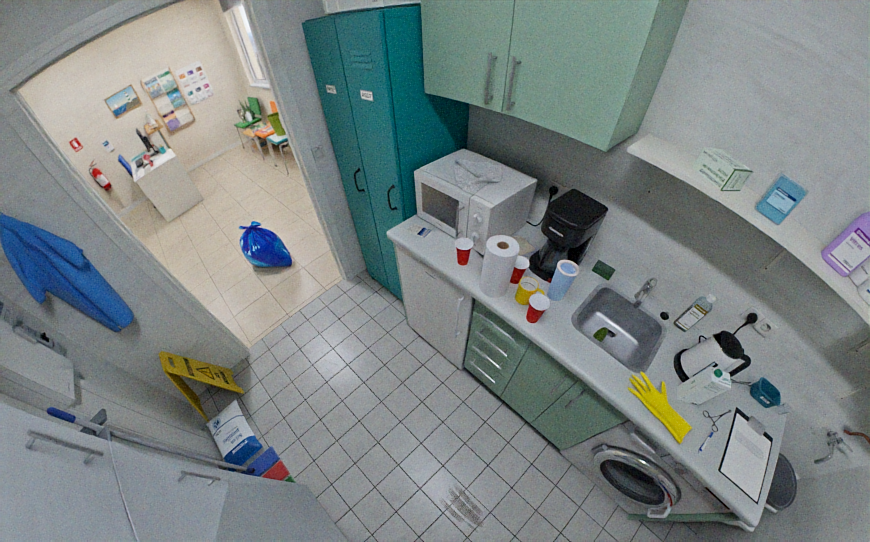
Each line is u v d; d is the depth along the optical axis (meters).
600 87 0.577
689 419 0.884
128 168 2.822
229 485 0.874
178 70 2.873
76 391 0.868
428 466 1.710
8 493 0.214
